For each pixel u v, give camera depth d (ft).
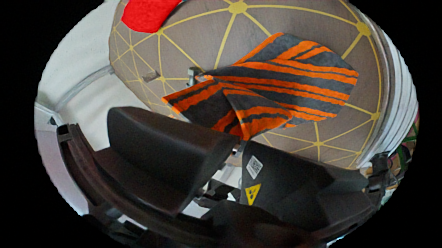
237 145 0.223
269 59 0.465
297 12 0.176
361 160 0.523
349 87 0.339
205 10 0.298
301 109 0.608
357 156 0.630
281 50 0.387
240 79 0.617
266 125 0.296
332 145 0.736
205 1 0.231
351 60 0.235
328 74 0.343
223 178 2.739
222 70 0.595
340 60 0.251
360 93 0.320
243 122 0.273
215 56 0.582
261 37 0.383
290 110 0.660
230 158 2.466
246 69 0.527
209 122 0.304
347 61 0.255
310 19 0.181
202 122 0.290
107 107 1.374
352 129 0.506
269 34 0.352
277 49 0.392
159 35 0.522
